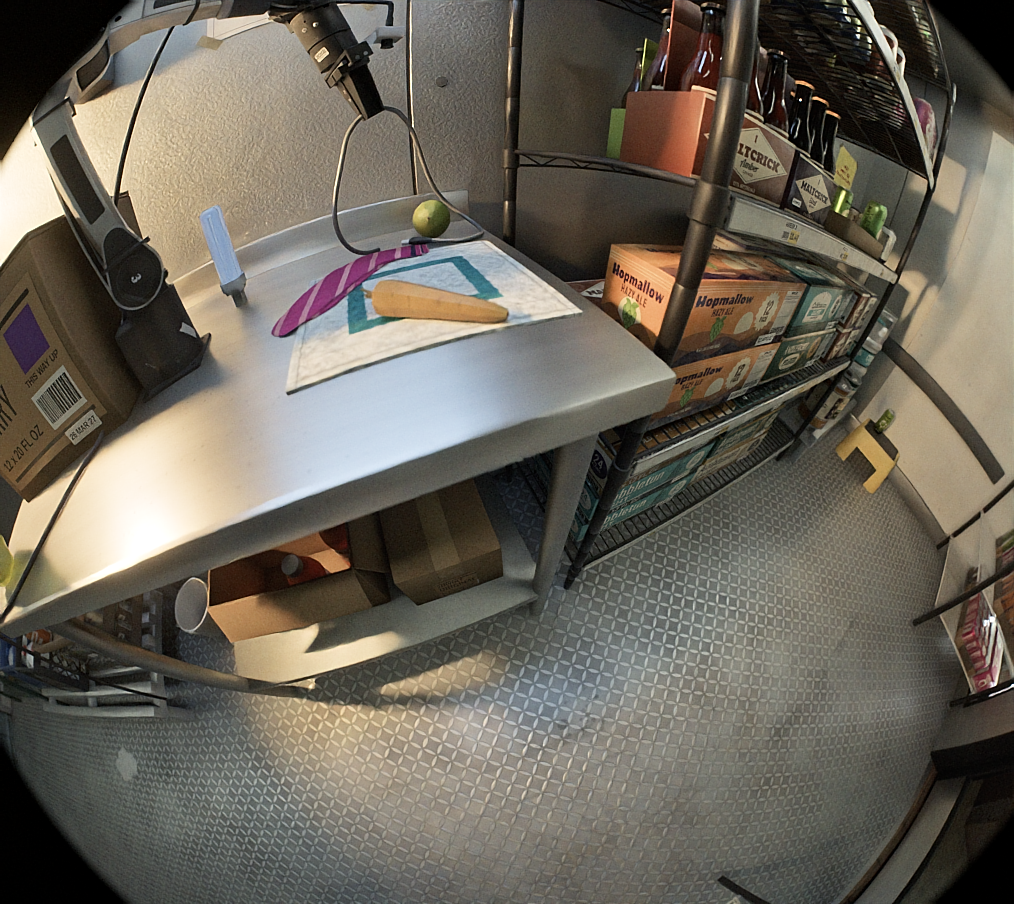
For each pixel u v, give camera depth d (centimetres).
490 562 65.5
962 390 72.1
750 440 99.2
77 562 9.0
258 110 21.6
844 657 74.4
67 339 9.1
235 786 41.7
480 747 66.7
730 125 14.4
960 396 74.0
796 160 25.7
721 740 65.0
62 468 13.2
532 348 24.5
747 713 69.2
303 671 55.7
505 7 22.2
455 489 69.8
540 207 58.7
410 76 29.2
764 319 44.7
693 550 105.5
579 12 24.8
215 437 17.9
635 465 50.7
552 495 40.3
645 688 77.7
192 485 15.2
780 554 103.4
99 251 8.9
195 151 19.8
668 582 98.4
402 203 45.0
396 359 23.2
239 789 41.6
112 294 11.7
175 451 16.8
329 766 56.4
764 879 27.4
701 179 19.4
